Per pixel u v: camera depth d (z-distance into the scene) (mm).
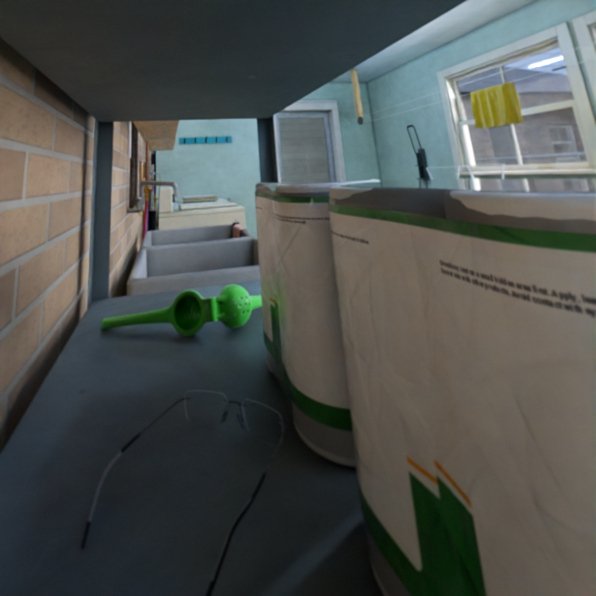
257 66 465
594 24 2547
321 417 303
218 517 254
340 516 250
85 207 787
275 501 264
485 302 139
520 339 126
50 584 217
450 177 3844
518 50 3095
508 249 131
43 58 392
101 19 306
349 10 315
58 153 591
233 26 336
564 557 113
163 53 397
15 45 351
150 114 763
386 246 200
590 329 110
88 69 438
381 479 200
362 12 321
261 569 219
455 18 3216
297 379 327
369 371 211
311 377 314
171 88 554
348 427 293
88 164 820
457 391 153
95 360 487
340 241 242
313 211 336
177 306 571
